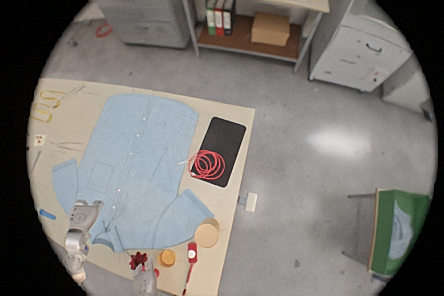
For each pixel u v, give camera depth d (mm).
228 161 820
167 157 829
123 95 924
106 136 863
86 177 807
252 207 869
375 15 1057
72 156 840
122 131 868
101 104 918
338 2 1231
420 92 1493
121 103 912
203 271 701
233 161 820
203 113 892
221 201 777
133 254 718
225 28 1733
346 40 1287
